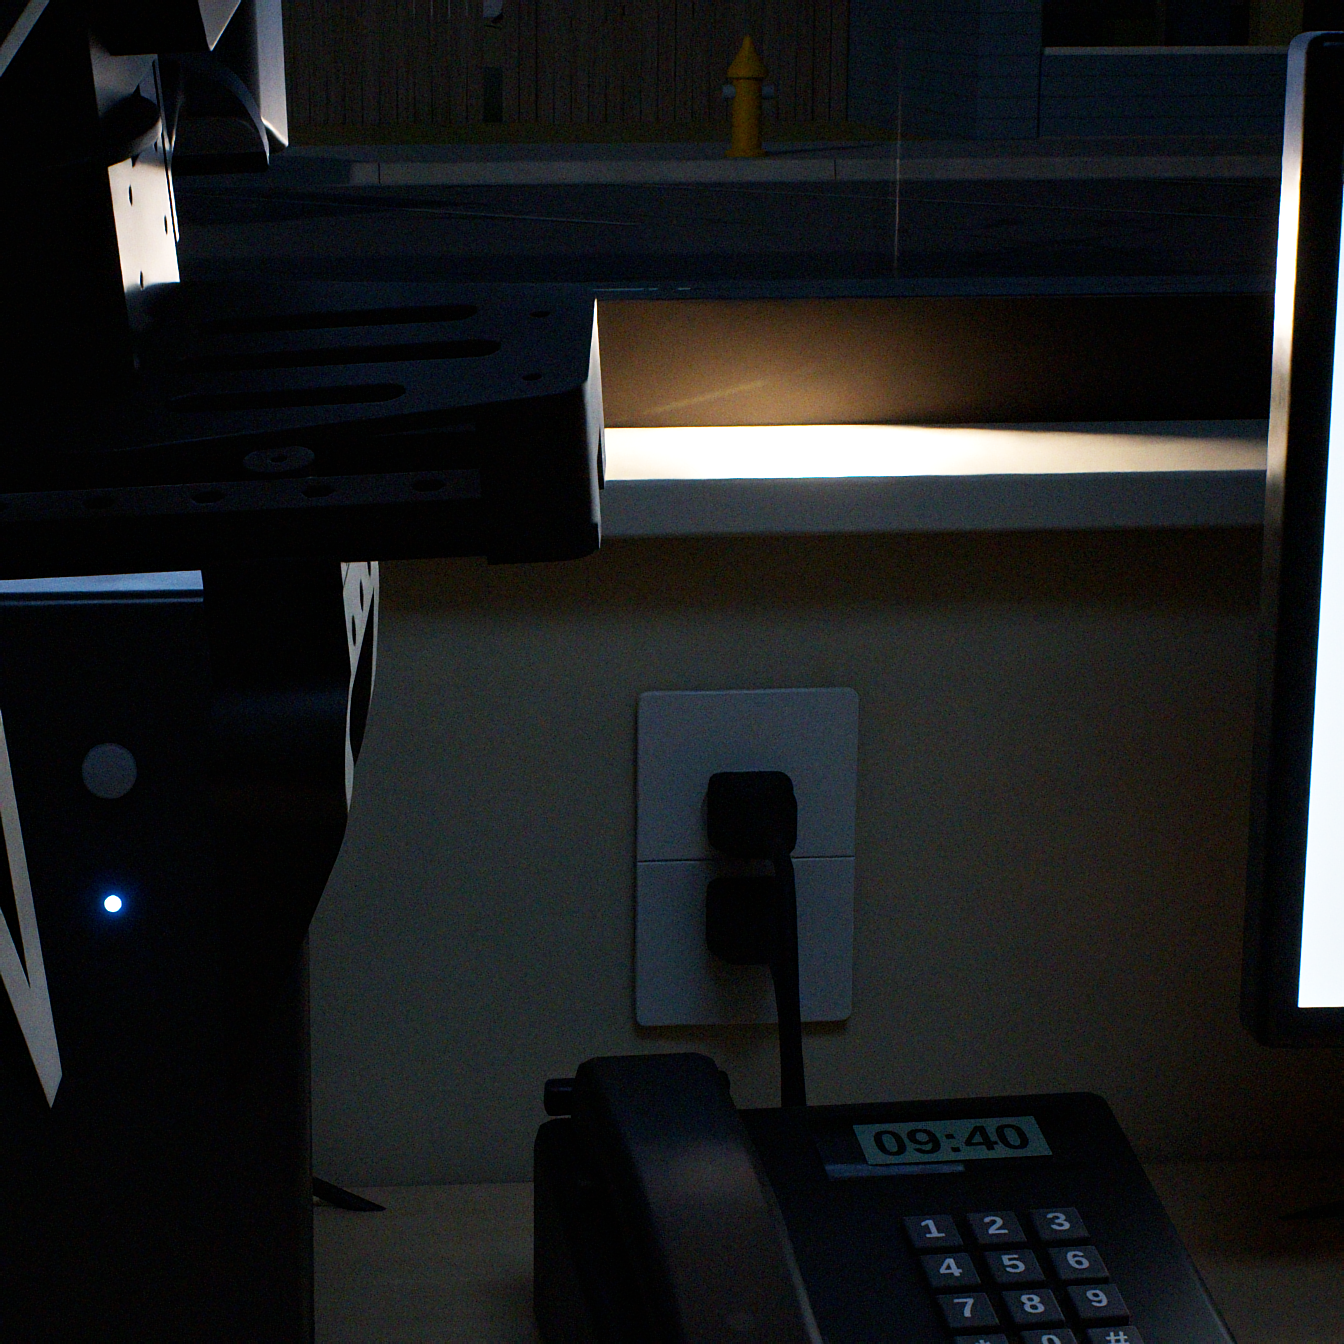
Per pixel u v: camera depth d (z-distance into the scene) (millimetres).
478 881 1277
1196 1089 1318
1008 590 1267
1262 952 1128
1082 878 1295
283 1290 934
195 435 461
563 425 467
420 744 1263
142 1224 926
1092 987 1305
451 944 1282
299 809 493
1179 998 1309
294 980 914
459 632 1255
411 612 1252
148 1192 924
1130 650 1276
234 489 483
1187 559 1269
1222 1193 1285
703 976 1287
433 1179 1303
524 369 472
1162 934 1303
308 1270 934
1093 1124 1146
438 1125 1298
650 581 1256
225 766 483
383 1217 1264
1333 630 1099
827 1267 1073
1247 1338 1148
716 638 1263
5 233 466
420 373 474
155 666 891
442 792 1268
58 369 475
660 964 1285
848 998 1293
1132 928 1301
